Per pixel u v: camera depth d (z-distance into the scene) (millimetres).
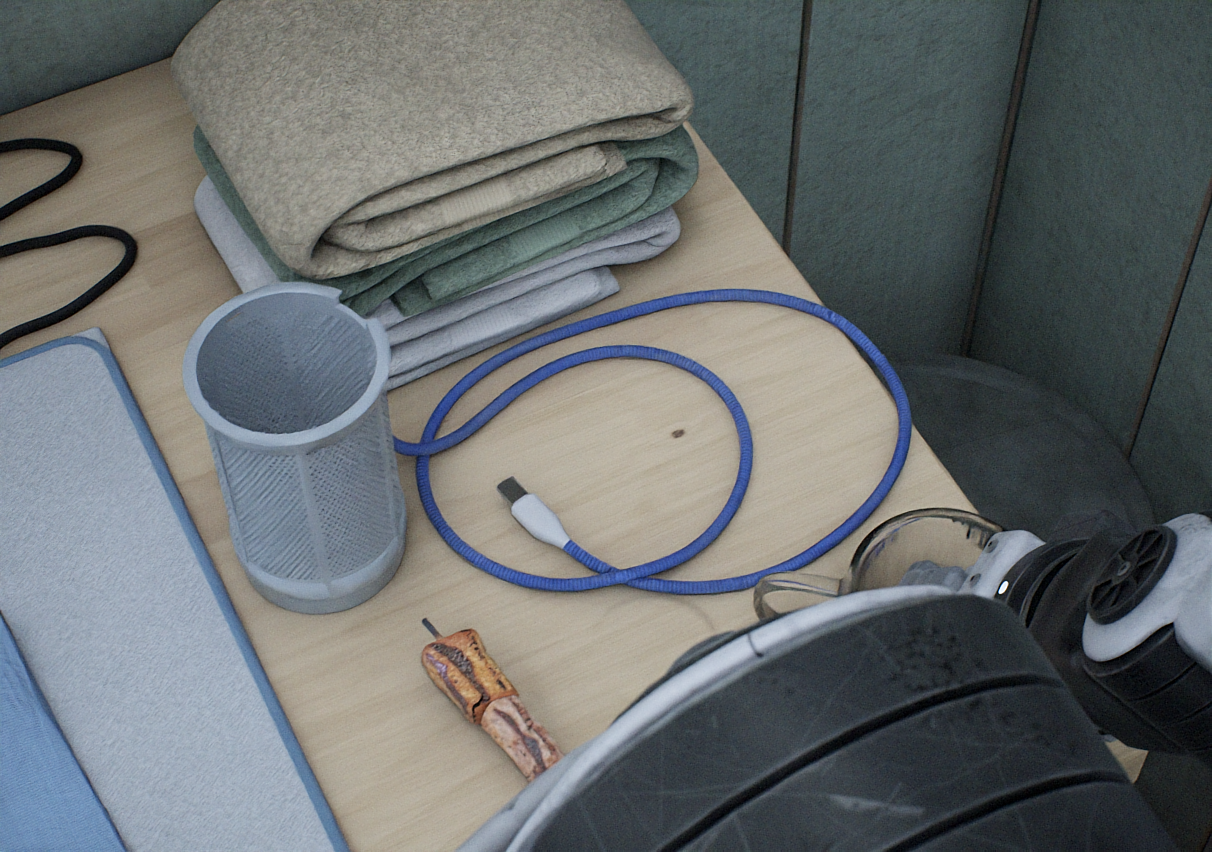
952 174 1646
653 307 1077
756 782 293
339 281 988
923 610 309
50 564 992
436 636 952
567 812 307
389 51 988
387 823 918
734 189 1131
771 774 293
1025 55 1577
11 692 937
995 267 1737
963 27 1518
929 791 289
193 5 1185
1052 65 1541
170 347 1074
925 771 291
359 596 977
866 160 1581
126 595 981
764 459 1027
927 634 306
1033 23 1552
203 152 1060
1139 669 650
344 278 988
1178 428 1571
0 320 1086
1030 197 1642
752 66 1443
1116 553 687
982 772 292
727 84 1445
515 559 996
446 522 1003
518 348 1062
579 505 1013
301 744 941
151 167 1147
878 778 290
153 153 1153
